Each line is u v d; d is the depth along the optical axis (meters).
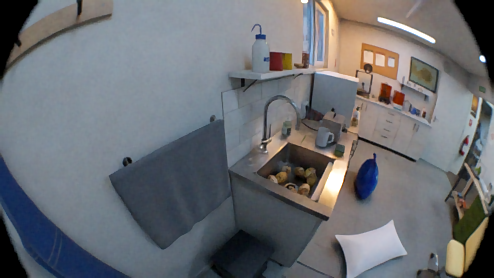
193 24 0.434
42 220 0.134
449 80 1.033
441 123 1.533
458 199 0.739
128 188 0.385
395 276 0.685
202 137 0.573
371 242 0.997
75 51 0.183
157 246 0.606
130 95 0.374
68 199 0.253
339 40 2.562
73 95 0.226
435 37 0.717
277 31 0.820
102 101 0.307
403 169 1.983
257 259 0.811
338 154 0.955
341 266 1.003
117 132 0.374
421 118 1.892
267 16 0.701
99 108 0.306
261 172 0.903
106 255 0.374
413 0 0.417
